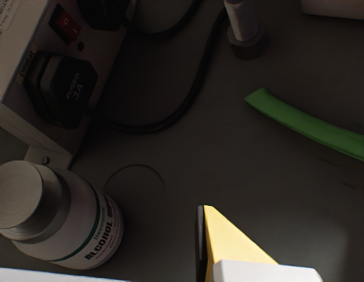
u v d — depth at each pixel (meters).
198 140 0.391
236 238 0.119
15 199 0.290
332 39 0.394
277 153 0.370
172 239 0.366
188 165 0.385
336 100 0.374
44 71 0.328
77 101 0.352
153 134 0.404
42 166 0.309
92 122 0.423
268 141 0.376
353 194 0.344
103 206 0.341
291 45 0.402
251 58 0.405
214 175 0.376
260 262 0.105
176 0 0.451
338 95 0.375
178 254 0.360
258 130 0.381
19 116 0.335
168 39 0.436
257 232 0.351
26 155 0.423
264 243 0.347
